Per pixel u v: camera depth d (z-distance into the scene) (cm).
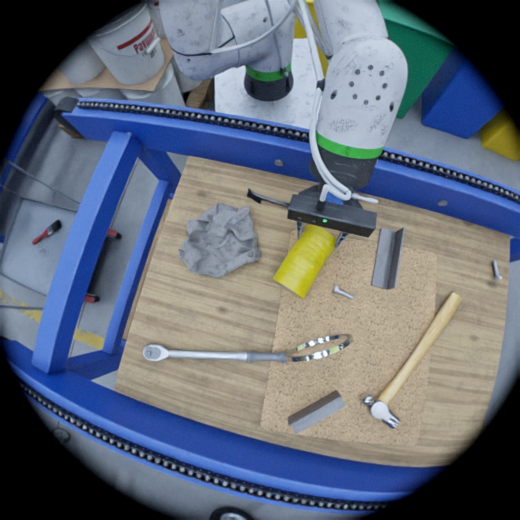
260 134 51.8
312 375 50.5
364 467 45.9
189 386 50.9
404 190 54.5
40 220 128.1
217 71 53.3
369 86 25.8
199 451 40.6
